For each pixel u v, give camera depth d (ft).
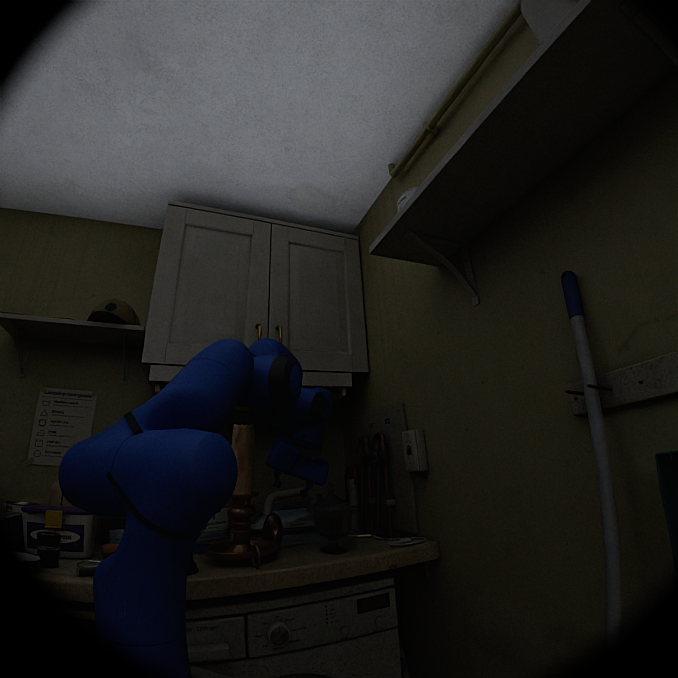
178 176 4.474
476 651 2.553
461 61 3.354
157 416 1.656
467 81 3.330
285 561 2.843
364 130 4.077
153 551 1.223
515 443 2.571
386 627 2.773
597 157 2.180
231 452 1.459
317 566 2.711
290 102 3.673
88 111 3.446
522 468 2.484
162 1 2.607
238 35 2.978
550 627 2.046
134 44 2.903
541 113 2.015
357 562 2.839
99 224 5.047
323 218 5.499
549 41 1.637
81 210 4.824
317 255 5.145
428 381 3.611
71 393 4.140
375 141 4.234
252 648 2.355
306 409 3.538
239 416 4.437
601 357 2.065
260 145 4.159
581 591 1.925
